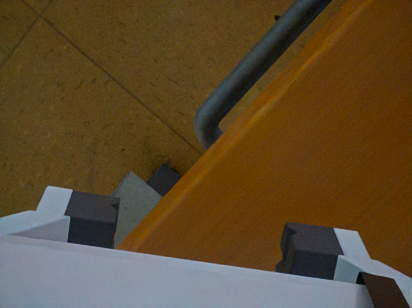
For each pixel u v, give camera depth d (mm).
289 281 131
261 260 302
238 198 295
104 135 1155
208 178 294
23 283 117
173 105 1121
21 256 124
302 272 170
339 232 180
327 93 276
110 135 1153
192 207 300
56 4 1100
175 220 303
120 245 337
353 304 127
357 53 269
